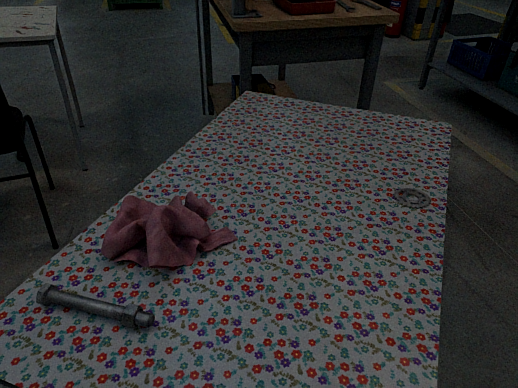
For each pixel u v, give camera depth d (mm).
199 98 3132
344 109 1215
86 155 2420
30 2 5666
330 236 755
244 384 525
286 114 1185
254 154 997
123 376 534
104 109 2943
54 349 565
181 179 905
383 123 1140
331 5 1477
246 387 522
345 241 745
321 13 1489
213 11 5471
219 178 909
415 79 3478
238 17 1427
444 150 1019
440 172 937
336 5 1602
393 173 932
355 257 712
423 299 640
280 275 675
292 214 807
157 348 566
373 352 564
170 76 3504
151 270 683
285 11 1517
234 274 676
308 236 754
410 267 694
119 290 648
